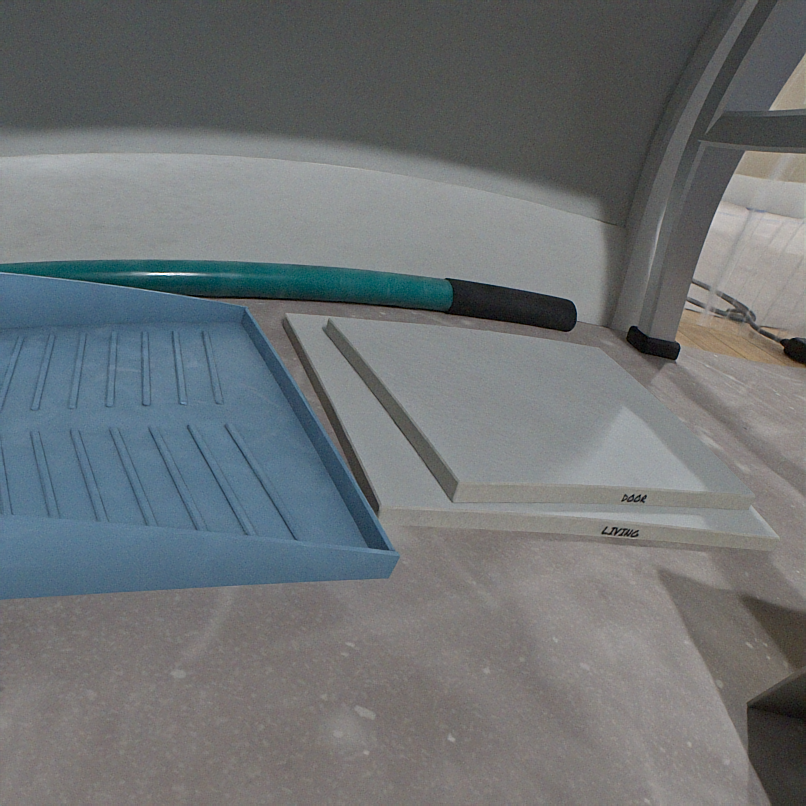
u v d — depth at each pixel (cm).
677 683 26.0
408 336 44.4
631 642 27.7
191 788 23.1
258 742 24.3
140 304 48.4
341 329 44.4
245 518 32.8
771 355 63.2
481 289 52.8
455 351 43.2
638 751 23.6
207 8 40.8
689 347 59.3
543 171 49.4
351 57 43.5
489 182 50.7
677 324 52.3
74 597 29.4
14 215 51.5
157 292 47.9
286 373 41.6
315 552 29.0
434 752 24.0
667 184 47.5
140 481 35.0
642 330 54.2
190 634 27.9
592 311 58.1
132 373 43.4
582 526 32.8
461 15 40.2
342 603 29.2
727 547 33.3
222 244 54.3
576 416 38.0
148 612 28.8
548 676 26.4
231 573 29.4
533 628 28.3
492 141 47.9
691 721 24.4
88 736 24.5
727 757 23.0
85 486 34.7
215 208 52.1
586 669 26.6
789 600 30.1
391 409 38.3
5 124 47.1
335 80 45.1
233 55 43.8
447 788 22.9
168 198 51.3
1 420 39.2
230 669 26.7
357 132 48.3
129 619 28.5
